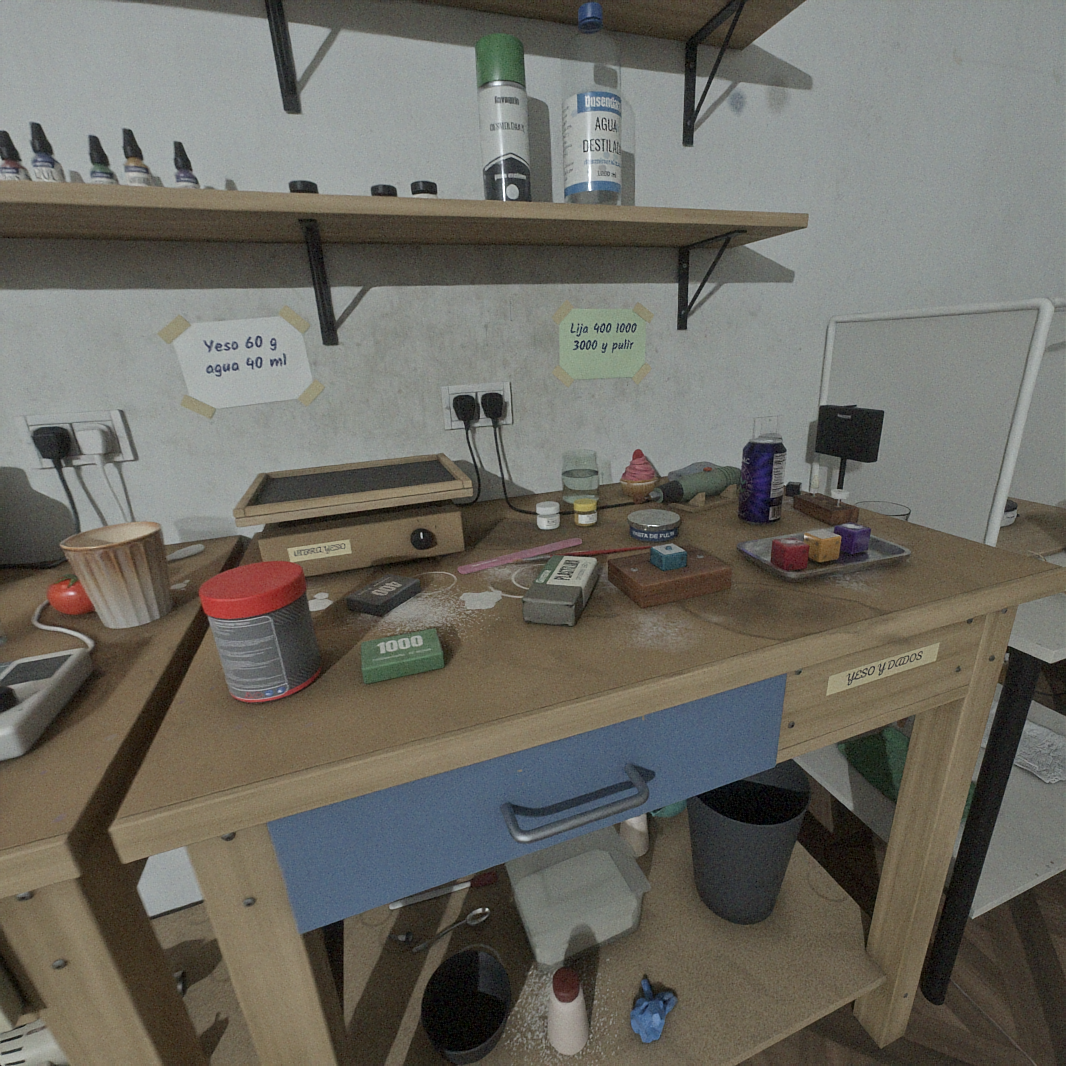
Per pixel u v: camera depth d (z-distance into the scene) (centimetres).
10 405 71.3
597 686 43.3
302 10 69.9
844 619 51.5
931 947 101.8
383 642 48.2
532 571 65.9
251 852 38.5
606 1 75.4
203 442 80.1
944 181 112.1
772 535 74.1
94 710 42.9
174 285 73.5
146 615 56.8
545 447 99.0
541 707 41.2
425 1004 76.8
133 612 55.9
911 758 73.8
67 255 68.9
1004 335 81.4
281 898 40.5
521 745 40.5
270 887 39.9
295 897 38.7
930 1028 90.0
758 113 94.4
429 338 86.8
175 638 53.7
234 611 39.8
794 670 48.8
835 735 58.5
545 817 44.7
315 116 73.4
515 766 42.1
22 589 67.4
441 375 89.1
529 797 43.5
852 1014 92.3
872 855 120.1
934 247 116.3
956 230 117.0
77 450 74.4
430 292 84.8
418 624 54.5
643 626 52.1
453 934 92.3
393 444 89.7
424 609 57.5
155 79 67.0
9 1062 70.8
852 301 113.0
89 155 61.5
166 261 72.5
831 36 94.9
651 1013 78.0
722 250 87.0
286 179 74.3
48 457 71.7
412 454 91.2
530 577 64.4
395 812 39.5
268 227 66.5
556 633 51.6
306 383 82.5
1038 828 100.4
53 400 72.6
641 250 94.4
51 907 34.7
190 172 65.1
